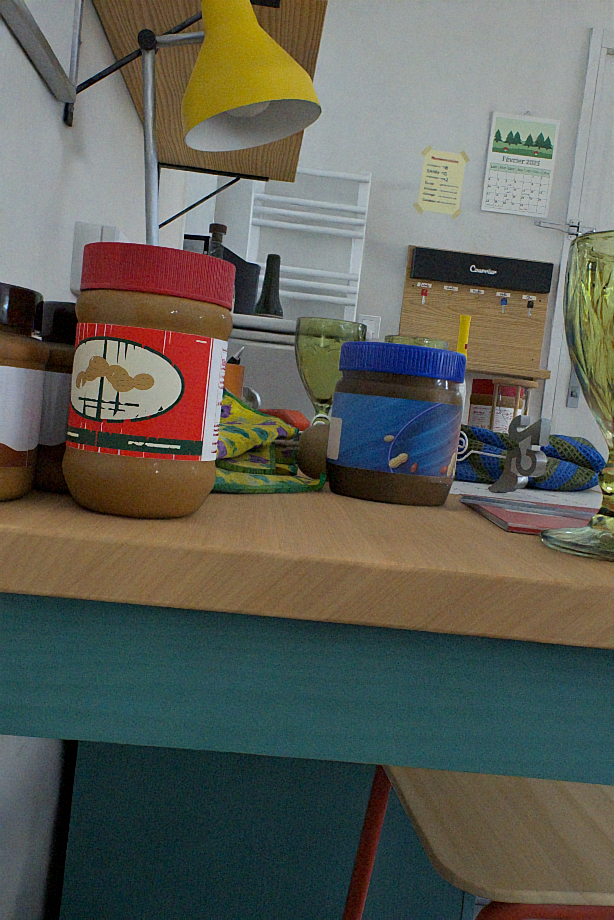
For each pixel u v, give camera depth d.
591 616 0.373
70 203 0.891
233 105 0.760
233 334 1.147
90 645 0.389
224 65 0.768
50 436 0.463
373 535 0.442
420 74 3.071
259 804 1.180
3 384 0.402
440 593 0.368
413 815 0.791
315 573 0.364
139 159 1.300
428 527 0.499
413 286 3.101
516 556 0.425
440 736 0.402
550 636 0.373
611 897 0.695
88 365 0.403
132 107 1.196
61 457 0.462
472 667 0.401
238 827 1.180
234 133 0.883
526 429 0.762
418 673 0.400
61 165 0.839
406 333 3.111
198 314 0.402
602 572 0.406
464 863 0.715
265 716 0.396
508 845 0.755
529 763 0.406
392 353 0.598
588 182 3.122
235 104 0.760
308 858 1.189
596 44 3.093
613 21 3.103
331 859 1.191
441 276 3.054
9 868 0.949
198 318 0.402
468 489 0.792
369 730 0.400
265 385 1.154
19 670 0.388
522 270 3.071
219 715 0.395
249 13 0.802
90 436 0.402
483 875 0.700
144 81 0.811
